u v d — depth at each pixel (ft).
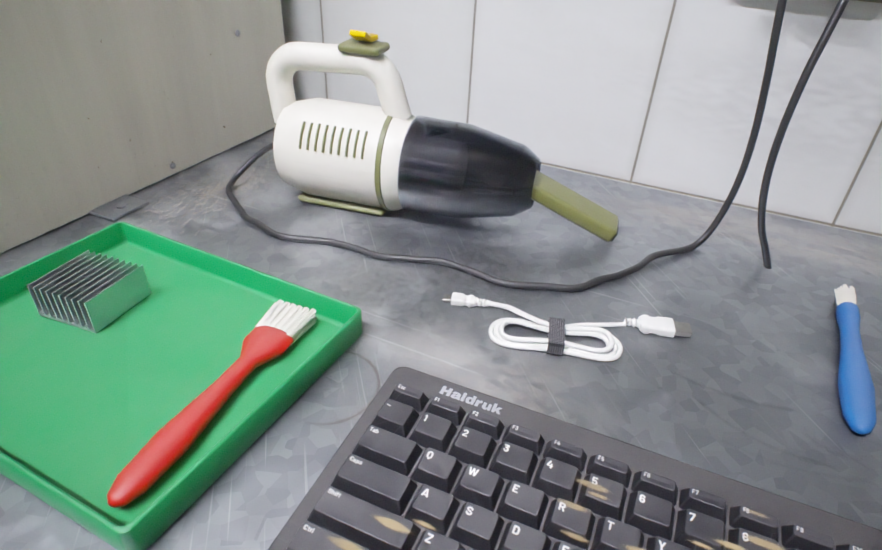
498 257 1.633
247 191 1.898
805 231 1.850
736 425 1.150
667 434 1.122
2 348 1.216
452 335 1.339
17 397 1.107
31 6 1.425
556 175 2.125
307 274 1.517
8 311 1.318
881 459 1.096
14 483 0.964
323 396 1.161
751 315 1.460
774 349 1.352
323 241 1.632
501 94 2.147
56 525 0.906
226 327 1.309
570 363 1.279
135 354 1.221
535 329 1.372
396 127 1.647
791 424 1.159
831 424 1.164
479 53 2.105
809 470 1.067
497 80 2.127
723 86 1.830
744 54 1.764
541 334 1.358
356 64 1.610
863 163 1.775
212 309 1.360
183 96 1.915
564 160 2.172
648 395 1.208
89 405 1.099
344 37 2.302
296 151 1.703
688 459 1.074
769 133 1.841
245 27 2.081
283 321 1.271
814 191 1.870
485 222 1.800
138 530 0.846
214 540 0.899
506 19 2.006
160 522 0.884
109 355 1.215
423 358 1.269
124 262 1.364
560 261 1.631
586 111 2.048
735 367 1.293
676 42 1.824
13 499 0.940
